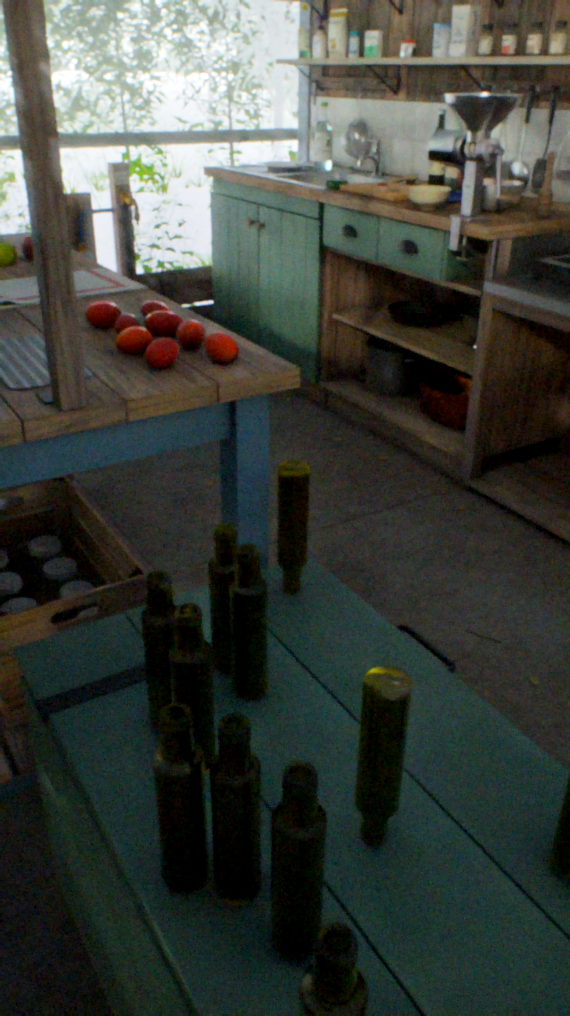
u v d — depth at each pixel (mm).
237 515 1440
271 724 1056
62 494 1888
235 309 4015
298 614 1271
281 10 8514
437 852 886
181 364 1341
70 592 1681
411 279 3573
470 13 2911
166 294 4236
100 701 1091
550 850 890
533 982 760
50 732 1101
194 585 2342
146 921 859
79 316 1593
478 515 2732
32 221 1046
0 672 1444
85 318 1581
